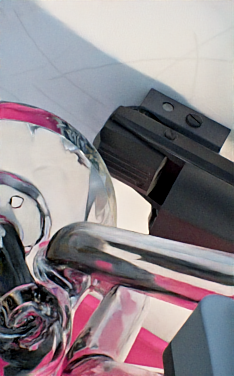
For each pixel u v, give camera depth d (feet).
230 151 1.474
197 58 1.391
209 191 1.334
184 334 0.302
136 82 1.463
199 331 0.293
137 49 1.423
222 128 1.440
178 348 0.301
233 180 1.383
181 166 1.379
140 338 1.802
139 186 1.429
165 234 1.356
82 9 1.417
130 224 1.661
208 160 1.389
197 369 0.282
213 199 1.329
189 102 1.446
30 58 1.516
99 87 1.498
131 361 1.753
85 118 1.550
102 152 1.412
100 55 1.458
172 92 1.447
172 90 1.445
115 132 1.392
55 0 1.426
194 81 1.418
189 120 1.421
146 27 1.392
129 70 1.454
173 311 1.759
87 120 1.551
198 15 1.344
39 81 1.539
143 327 1.822
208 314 0.300
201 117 1.442
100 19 1.415
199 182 1.339
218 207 1.326
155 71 1.435
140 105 1.426
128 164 1.402
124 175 1.423
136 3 1.373
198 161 1.388
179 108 1.442
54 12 1.441
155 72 1.437
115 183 1.614
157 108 1.429
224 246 1.330
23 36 1.494
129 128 1.396
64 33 1.458
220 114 1.437
